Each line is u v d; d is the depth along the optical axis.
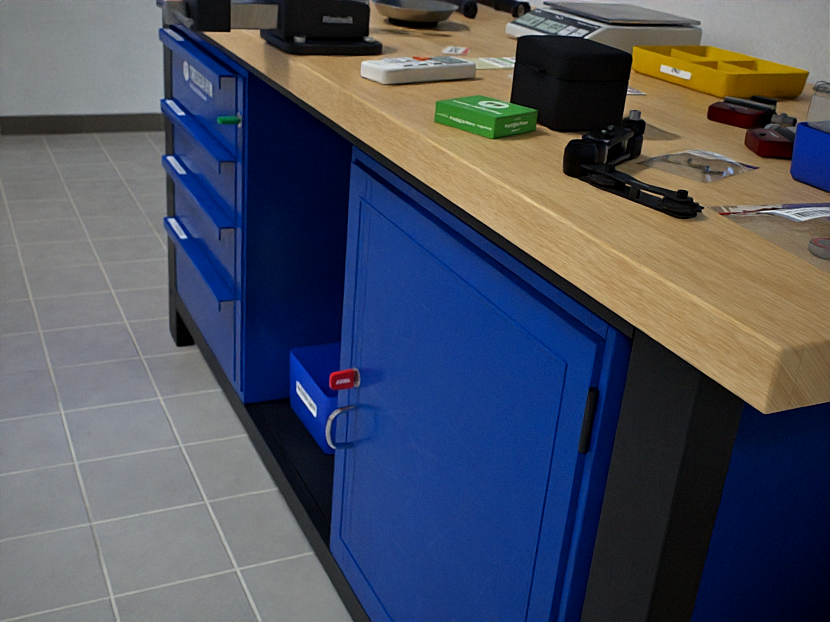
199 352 2.409
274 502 1.869
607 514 0.819
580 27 1.486
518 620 0.966
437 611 1.141
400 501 1.207
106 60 4.089
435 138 0.953
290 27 1.325
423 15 1.611
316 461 1.721
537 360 0.882
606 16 1.485
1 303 2.572
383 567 1.283
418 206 1.091
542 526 0.905
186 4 1.286
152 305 2.637
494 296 0.941
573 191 0.825
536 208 0.785
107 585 1.622
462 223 0.997
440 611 1.133
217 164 1.731
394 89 1.153
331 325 1.892
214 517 1.812
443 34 1.590
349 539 1.392
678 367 0.717
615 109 1.030
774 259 0.707
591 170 0.846
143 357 2.362
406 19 1.619
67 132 4.128
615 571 0.817
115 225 3.174
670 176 0.894
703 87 1.287
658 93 1.267
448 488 1.079
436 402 1.083
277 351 1.864
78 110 4.121
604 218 0.763
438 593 1.133
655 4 1.793
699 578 0.792
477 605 1.044
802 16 1.495
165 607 1.585
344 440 1.363
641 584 0.786
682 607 0.798
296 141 1.710
